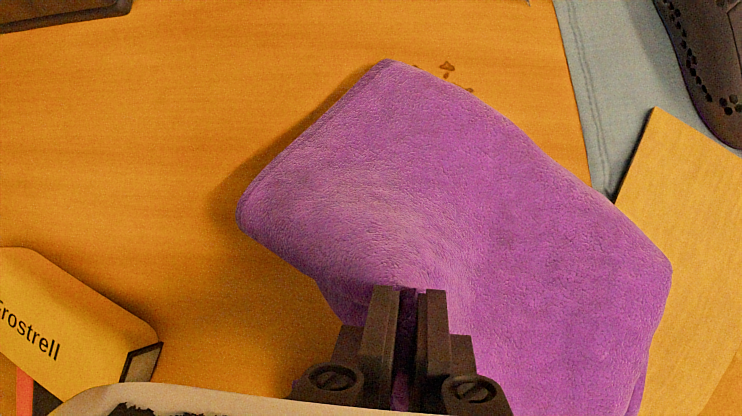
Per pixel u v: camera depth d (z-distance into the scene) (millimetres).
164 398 66
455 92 198
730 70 171
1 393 242
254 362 219
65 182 246
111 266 236
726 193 185
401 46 222
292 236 174
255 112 231
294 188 189
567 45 209
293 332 217
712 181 187
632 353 158
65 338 193
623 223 174
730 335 174
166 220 233
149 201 235
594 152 203
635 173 193
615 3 207
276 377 216
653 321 160
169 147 237
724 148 188
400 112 203
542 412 160
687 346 178
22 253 222
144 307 230
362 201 177
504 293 176
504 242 184
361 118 207
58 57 256
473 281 176
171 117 238
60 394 194
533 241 181
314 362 214
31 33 262
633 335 159
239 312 222
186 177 233
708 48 176
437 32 220
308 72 228
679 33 190
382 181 189
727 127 182
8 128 257
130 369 197
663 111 195
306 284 218
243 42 236
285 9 234
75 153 246
